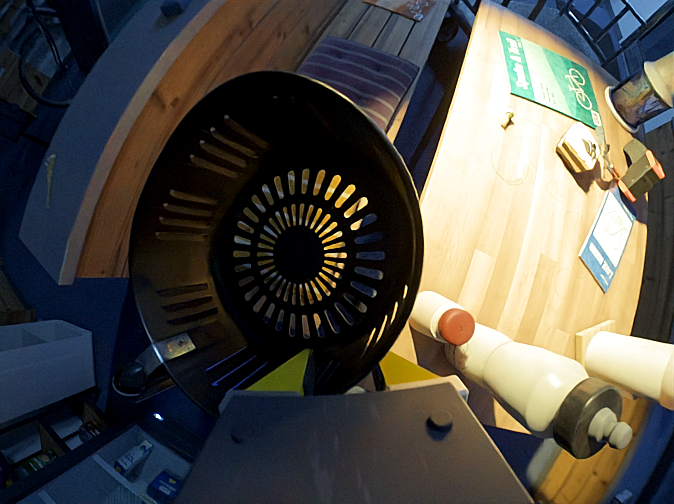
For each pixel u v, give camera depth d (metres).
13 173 1.241
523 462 0.948
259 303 0.617
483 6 0.370
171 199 0.153
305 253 0.198
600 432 0.086
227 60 0.411
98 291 1.095
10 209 1.203
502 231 0.327
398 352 0.317
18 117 1.328
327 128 0.147
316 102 0.109
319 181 0.588
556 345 0.309
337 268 0.190
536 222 0.326
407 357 0.316
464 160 0.337
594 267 0.311
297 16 0.527
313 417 0.054
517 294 0.319
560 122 0.340
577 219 0.325
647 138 0.854
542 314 0.314
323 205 0.191
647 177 0.259
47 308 1.100
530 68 0.347
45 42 1.076
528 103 0.345
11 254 1.159
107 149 0.258
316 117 0.133
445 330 0.213
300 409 0.057
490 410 0.305
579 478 0.678
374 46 0.678
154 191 0.136
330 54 0.627
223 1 0.298
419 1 0.694
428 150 1.104
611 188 0.321
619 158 0.332
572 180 0.331
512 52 0.351
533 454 0.949
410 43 0.677
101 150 0.253
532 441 0.959
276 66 0.581
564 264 0.319
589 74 0.351
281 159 0.200
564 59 0.349
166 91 0.319
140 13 0.283
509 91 0.347
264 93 0.115
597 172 0.331
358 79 0.610
